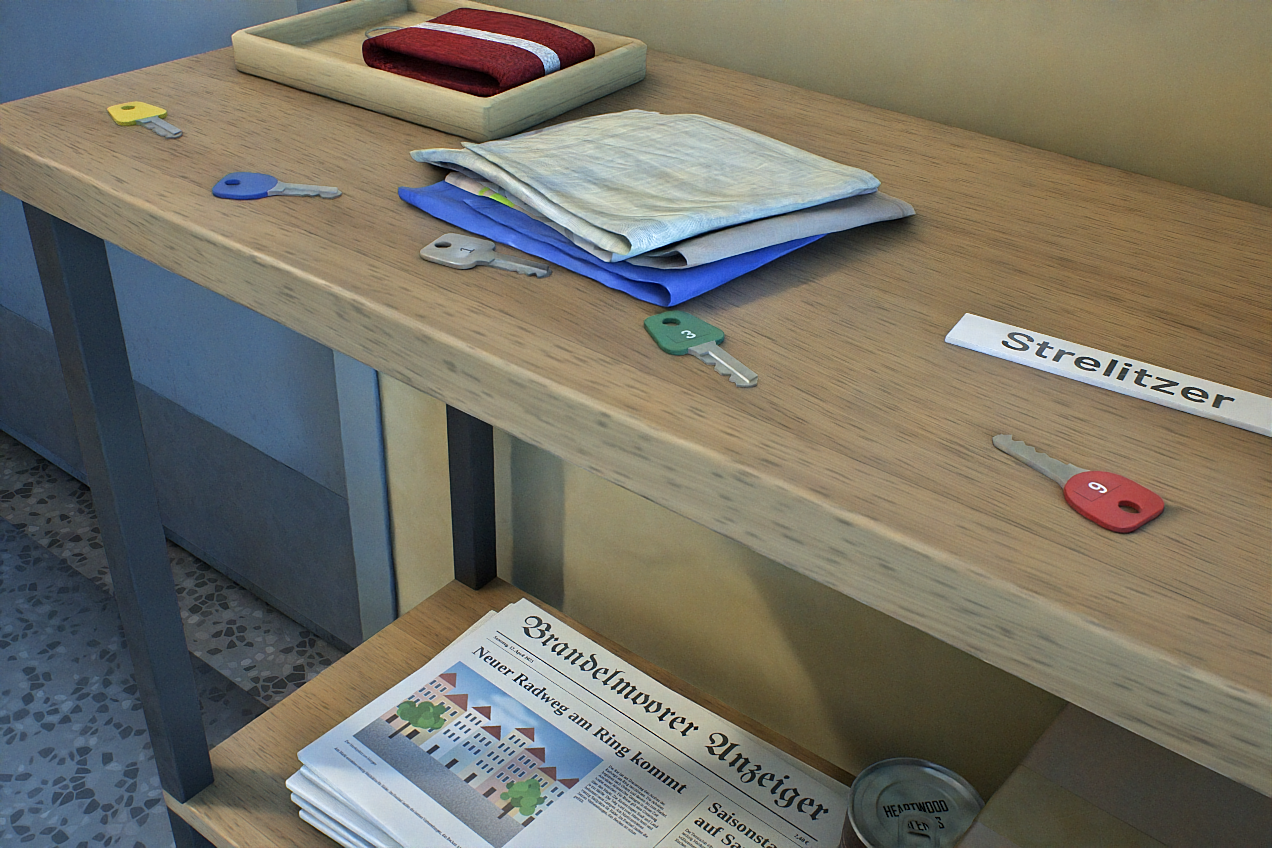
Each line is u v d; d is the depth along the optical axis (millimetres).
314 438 1333
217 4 1129
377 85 592
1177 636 307
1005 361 419
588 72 614
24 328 1662
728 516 372
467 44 605
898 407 392
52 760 1350
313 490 1376
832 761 883
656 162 514
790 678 874
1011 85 605
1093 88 582
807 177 502
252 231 484
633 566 928
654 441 378
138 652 745
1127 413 394
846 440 375
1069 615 314
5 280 1639
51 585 1587
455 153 503
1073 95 589
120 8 1225
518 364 406
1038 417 390
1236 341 437
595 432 393
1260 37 531
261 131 576
